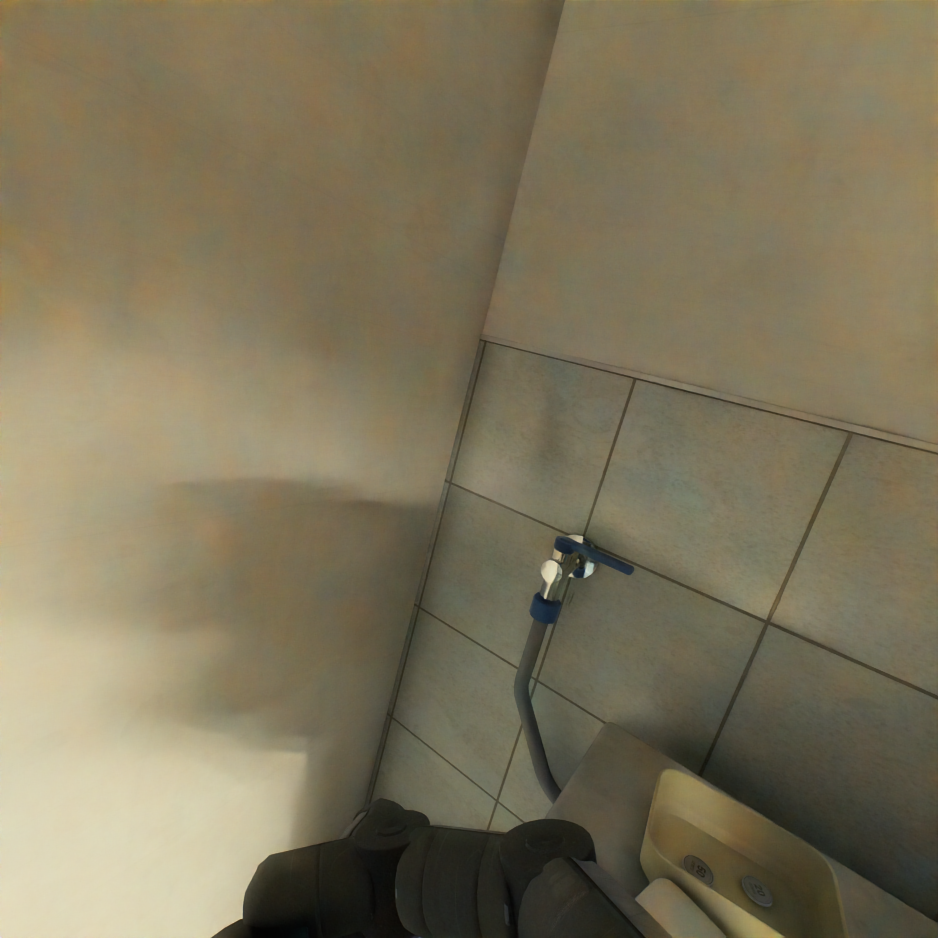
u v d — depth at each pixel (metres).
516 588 0.656
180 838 0.523
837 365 0.459
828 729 0.479
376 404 0.544
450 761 0.737
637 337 0.554
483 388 0.663
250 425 0.427
